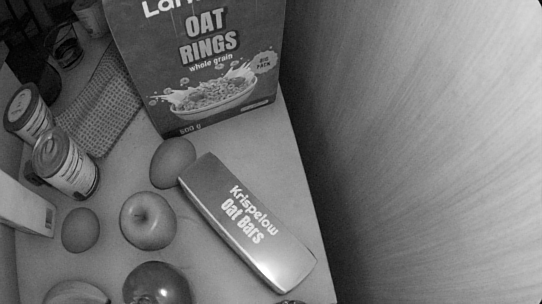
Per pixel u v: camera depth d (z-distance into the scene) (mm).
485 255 132
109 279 332
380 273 301
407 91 209
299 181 410
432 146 189
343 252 430
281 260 235
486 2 99
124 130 434
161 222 316
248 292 340
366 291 347
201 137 436
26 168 323
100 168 405
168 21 248
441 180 182
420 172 209
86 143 418
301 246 241
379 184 287
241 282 346
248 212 253
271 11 294
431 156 192
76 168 326
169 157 356
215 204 254
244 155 425
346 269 423
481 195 138
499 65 106
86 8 443
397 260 259
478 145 138
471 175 147
